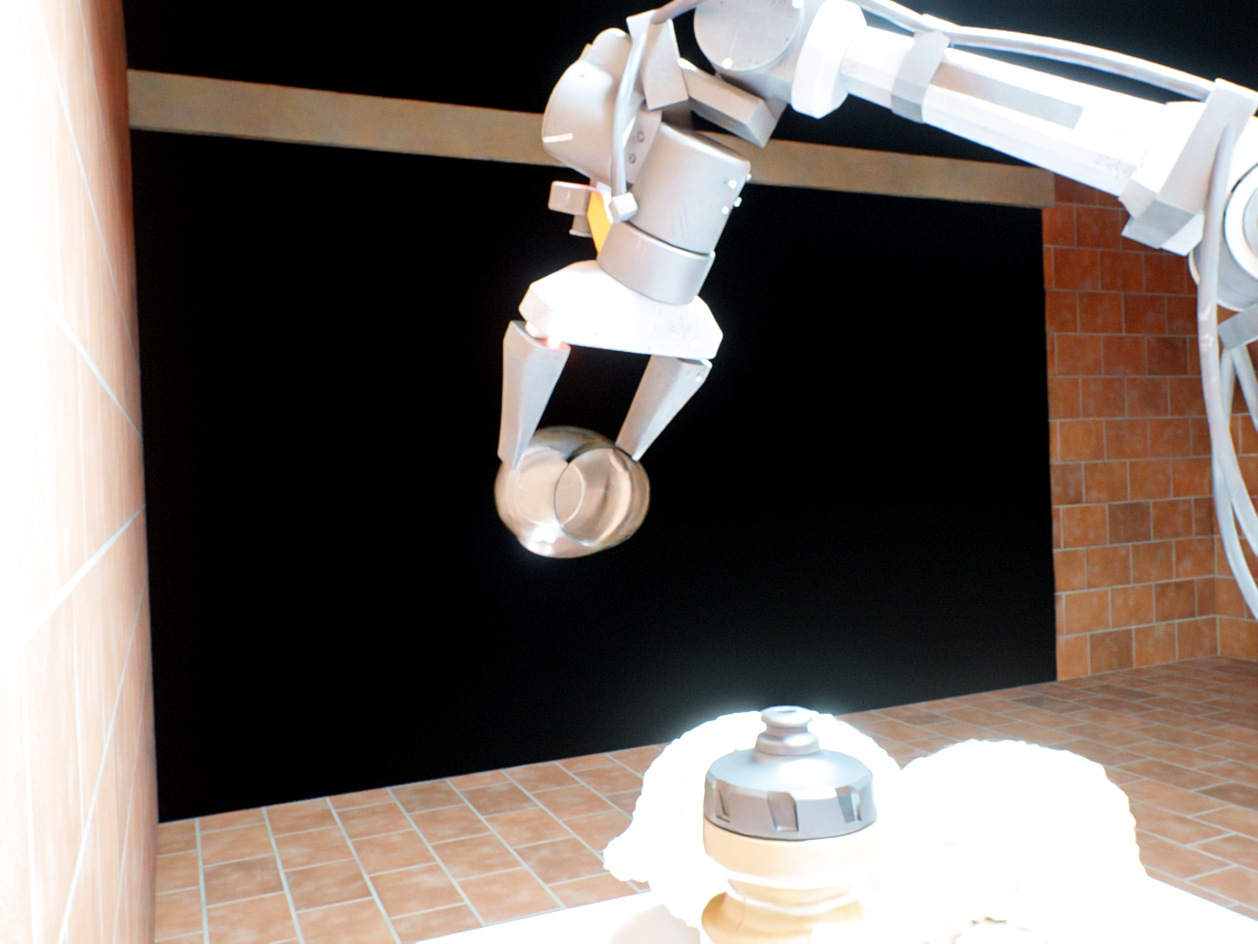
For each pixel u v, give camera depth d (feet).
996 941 1.560
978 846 1.615
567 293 1.833
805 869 1.222
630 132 1.825
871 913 1.298
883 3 1.620
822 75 1.707
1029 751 1.780
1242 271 1.490
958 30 1.626
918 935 1.733
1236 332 1.645
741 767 1.314
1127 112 1.565
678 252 1.825
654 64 1.794
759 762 1.308
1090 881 1.651
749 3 1.718
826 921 1.253
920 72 1.653
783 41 1.701
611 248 1.870
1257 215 1.454
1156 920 1.772
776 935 1.246
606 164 1.836
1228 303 1.674
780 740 1.302
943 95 1.652
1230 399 1.769
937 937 1.673
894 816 1.748
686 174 1.771
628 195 1.813
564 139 1.858
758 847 1.237
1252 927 2.158
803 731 1.313
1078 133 1.588
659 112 1.807
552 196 2.070
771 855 1.229
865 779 1.279
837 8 1.703
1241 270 1.491
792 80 1.727
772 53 1.707
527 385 1.876
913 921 1.698
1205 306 1.488
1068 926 1.591
